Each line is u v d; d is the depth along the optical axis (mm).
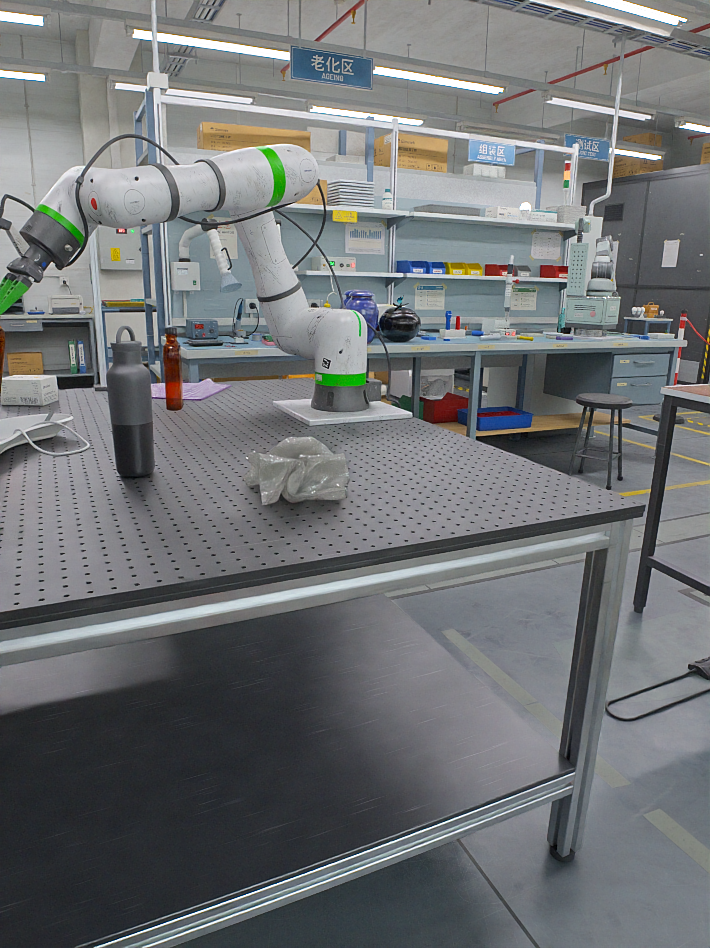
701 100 7504
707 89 7076
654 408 6194
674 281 7676
